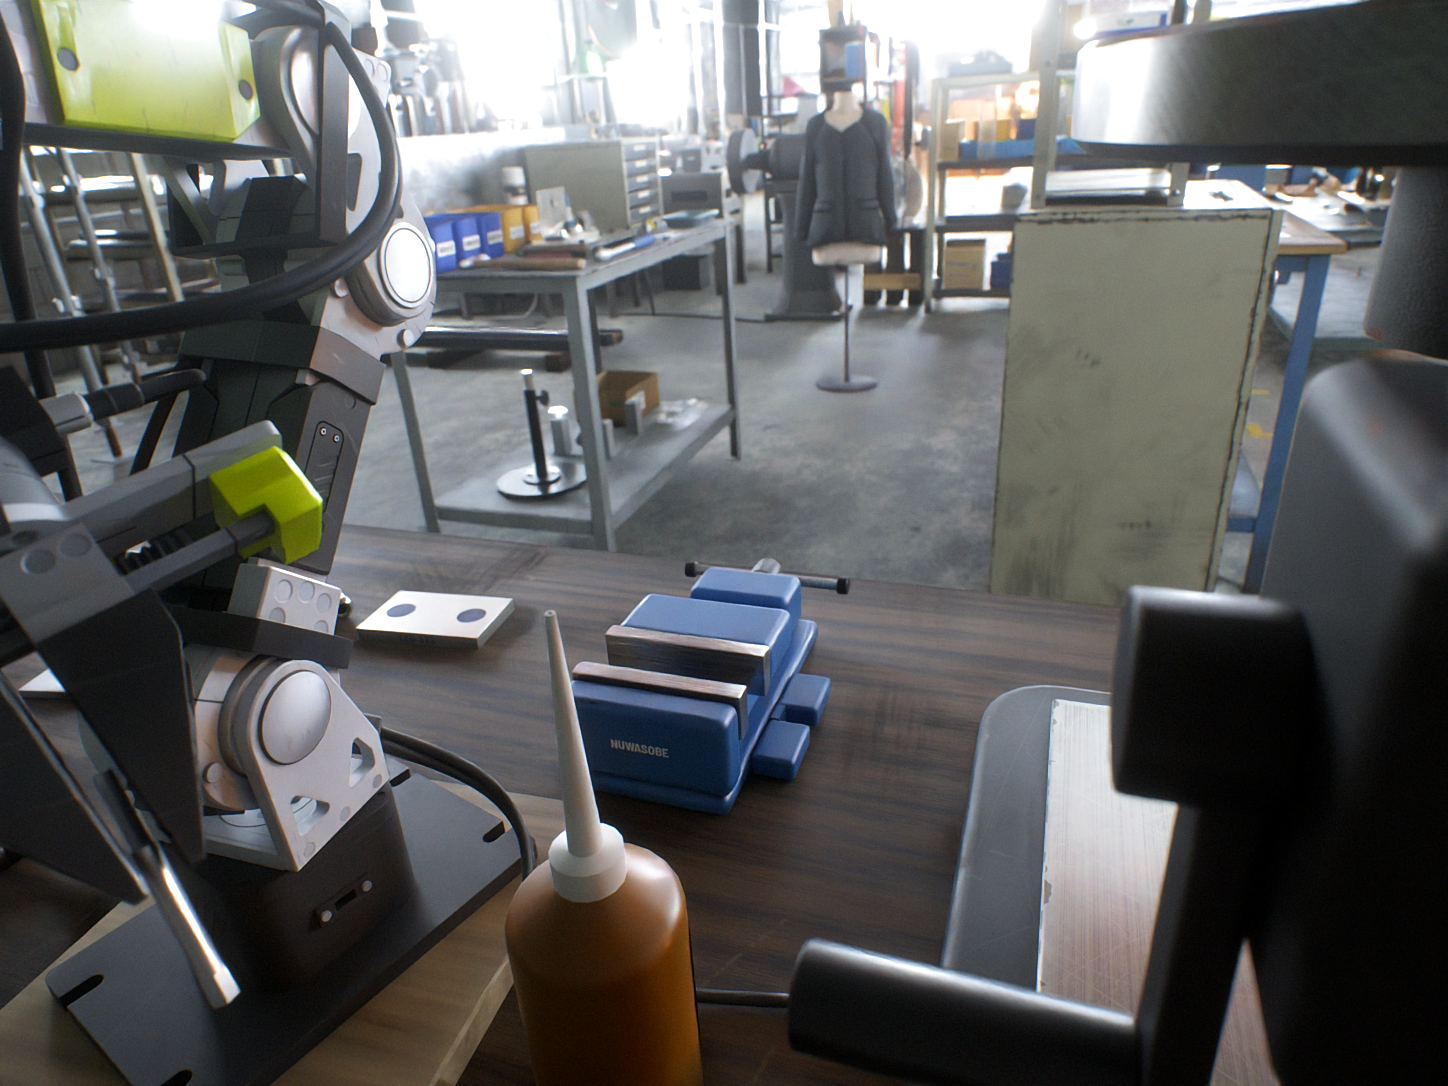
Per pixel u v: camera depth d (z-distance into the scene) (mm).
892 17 11218
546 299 6143
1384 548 104
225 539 256
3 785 198
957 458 3306
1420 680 98
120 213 5723
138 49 288
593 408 2304
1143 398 1644
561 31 8537
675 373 4642
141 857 212
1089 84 230
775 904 454
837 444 3517
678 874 476
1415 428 115
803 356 4816
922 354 4713
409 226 405
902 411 3852
